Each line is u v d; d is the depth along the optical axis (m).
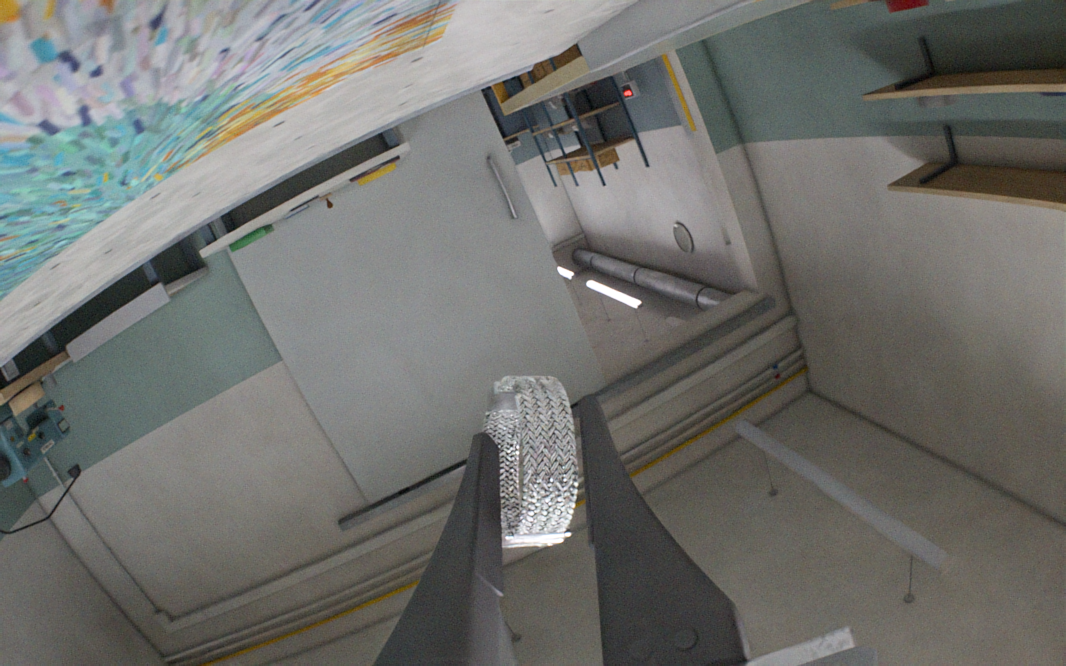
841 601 2.021
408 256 2.678
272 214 2.032
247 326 2.618
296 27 0.137
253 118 0.215
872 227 2.312
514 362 2.918
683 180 5.691
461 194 2.670
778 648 1.977
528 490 0.143
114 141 0.137
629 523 0.121
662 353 3.167
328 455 2.858
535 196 9.414
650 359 3.157
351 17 0.152
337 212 2.554
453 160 2.624
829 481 2.201
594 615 2.625
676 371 3.215
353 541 2.998
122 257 0.378
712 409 3.337
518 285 2.833
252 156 0.307
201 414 2.650
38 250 0.186
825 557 2.284
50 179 0.126
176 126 0.163
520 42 0.350
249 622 2.966
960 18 1.302
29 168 0.108
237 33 0.118
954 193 1.466
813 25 2.007
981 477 2.104
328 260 2.594
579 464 3.204
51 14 0.059
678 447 3.302
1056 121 1.130
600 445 0.144
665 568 0.108
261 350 2.661
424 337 2.783
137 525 2.677
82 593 2.474
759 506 2.810
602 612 0.108
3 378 1.384
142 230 0.324
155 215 0.303
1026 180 1.269
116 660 2.423
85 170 0.142
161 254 2.433
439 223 2.677
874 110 1.950
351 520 2.909
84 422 2.487
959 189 1.451
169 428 2.621
